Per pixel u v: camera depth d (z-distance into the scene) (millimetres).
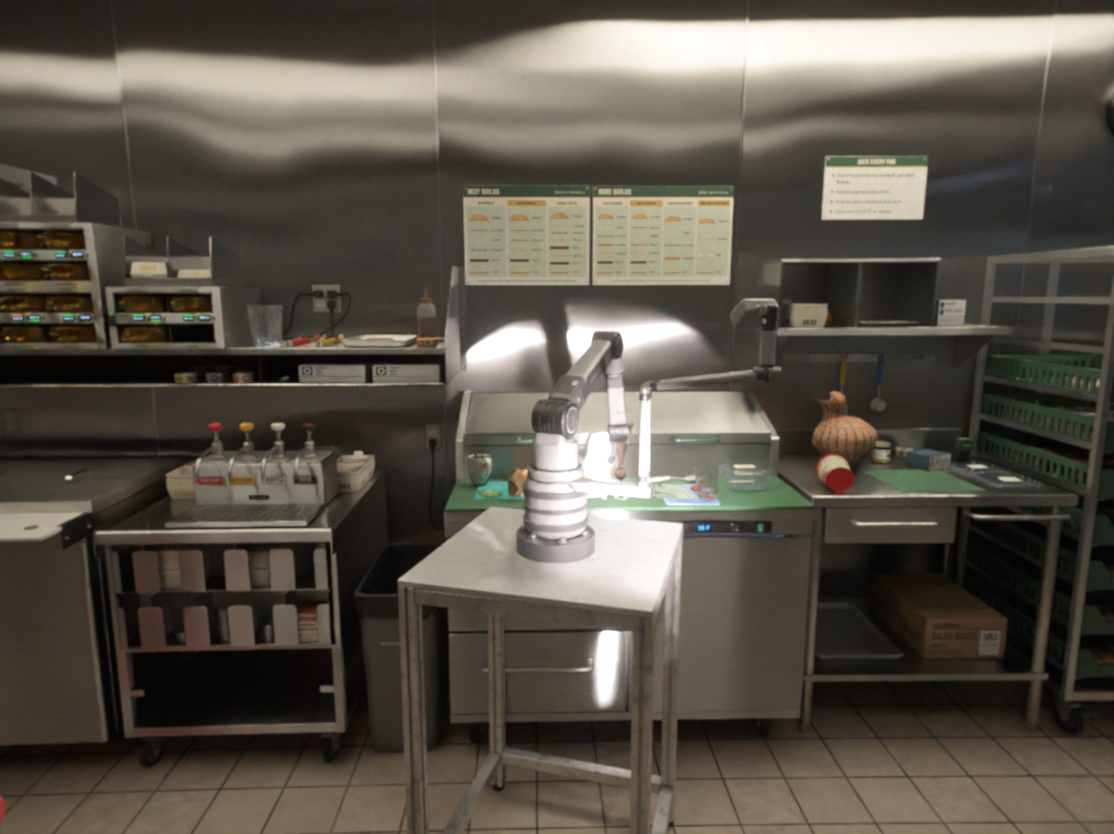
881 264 2983
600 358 1919
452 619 2380
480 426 2693
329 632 2328
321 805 2255
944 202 2971
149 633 2313
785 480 2679
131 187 2878
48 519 2197
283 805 2257
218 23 2786
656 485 2553
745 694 2448
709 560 2362
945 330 2774
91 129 2840
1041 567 2710
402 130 2868
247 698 2548
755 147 2914
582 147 2897
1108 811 2242
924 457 2763
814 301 3022
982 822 2190
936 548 3231
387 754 2499
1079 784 2361
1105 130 2939
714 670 2430
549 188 2916
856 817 2204
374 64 2824
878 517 2451
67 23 2773
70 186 2874
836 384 3090
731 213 2951
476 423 2717
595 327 3022
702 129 2897
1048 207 2986
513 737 2590
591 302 3004
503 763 2287
